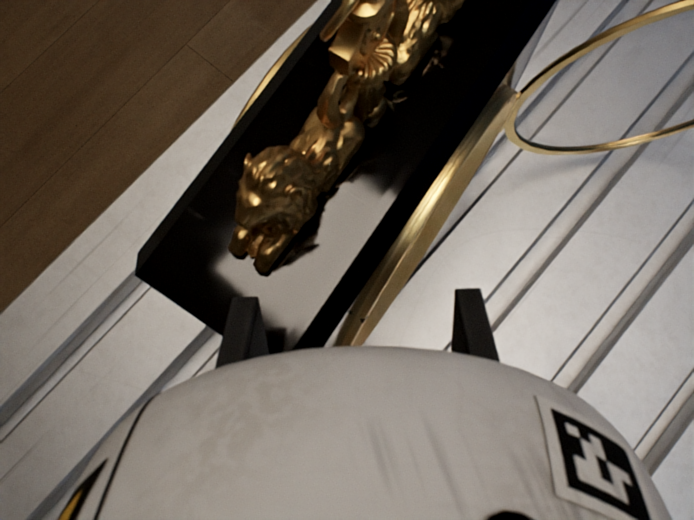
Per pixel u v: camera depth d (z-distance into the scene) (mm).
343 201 126
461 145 138
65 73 1075
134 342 239
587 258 242
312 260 123
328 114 111
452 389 63
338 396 61
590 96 259
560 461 58
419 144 128
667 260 254
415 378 64
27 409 245
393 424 58
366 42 103
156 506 56
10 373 237
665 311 237
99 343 239
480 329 90
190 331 239
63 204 1016
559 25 268
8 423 244
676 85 273
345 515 50
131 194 254
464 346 90
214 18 1095
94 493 63
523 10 136
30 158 1037
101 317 248
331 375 64
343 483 53
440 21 129
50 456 229
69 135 1046
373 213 125
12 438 231
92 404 233
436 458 55
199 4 1103
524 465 56
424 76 132
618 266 241
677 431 227
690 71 274
